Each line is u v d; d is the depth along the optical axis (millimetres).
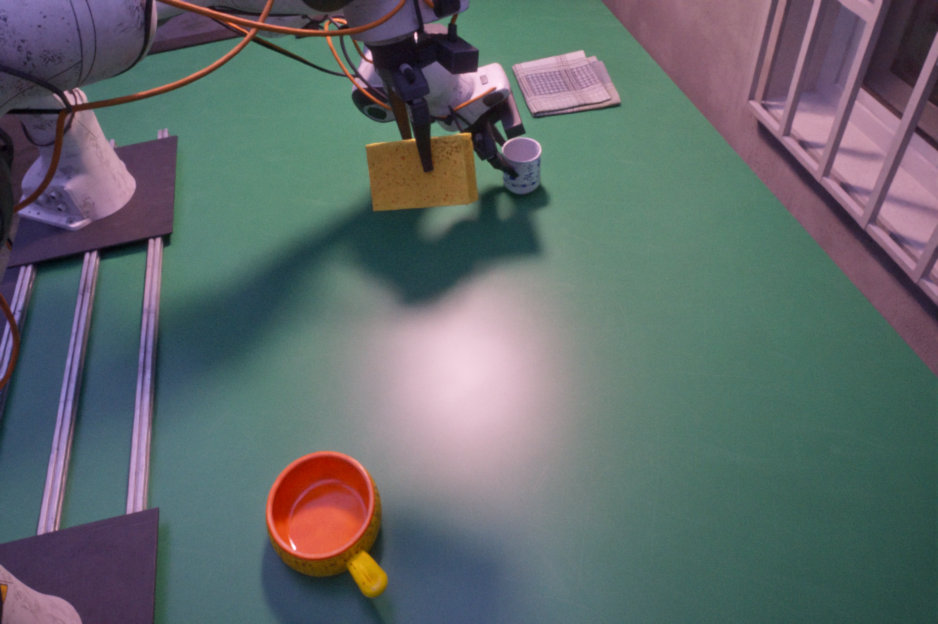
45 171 1337
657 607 817
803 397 980
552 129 1459
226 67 1782
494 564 870
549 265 1200
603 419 990
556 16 1776
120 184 1392
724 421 968
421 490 946
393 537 906
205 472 1000
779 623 792
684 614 808
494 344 1099
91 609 859
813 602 803
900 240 1141
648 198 1286
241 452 1016
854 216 1182
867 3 1071
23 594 764
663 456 942
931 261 1048
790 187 1393
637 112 1467
